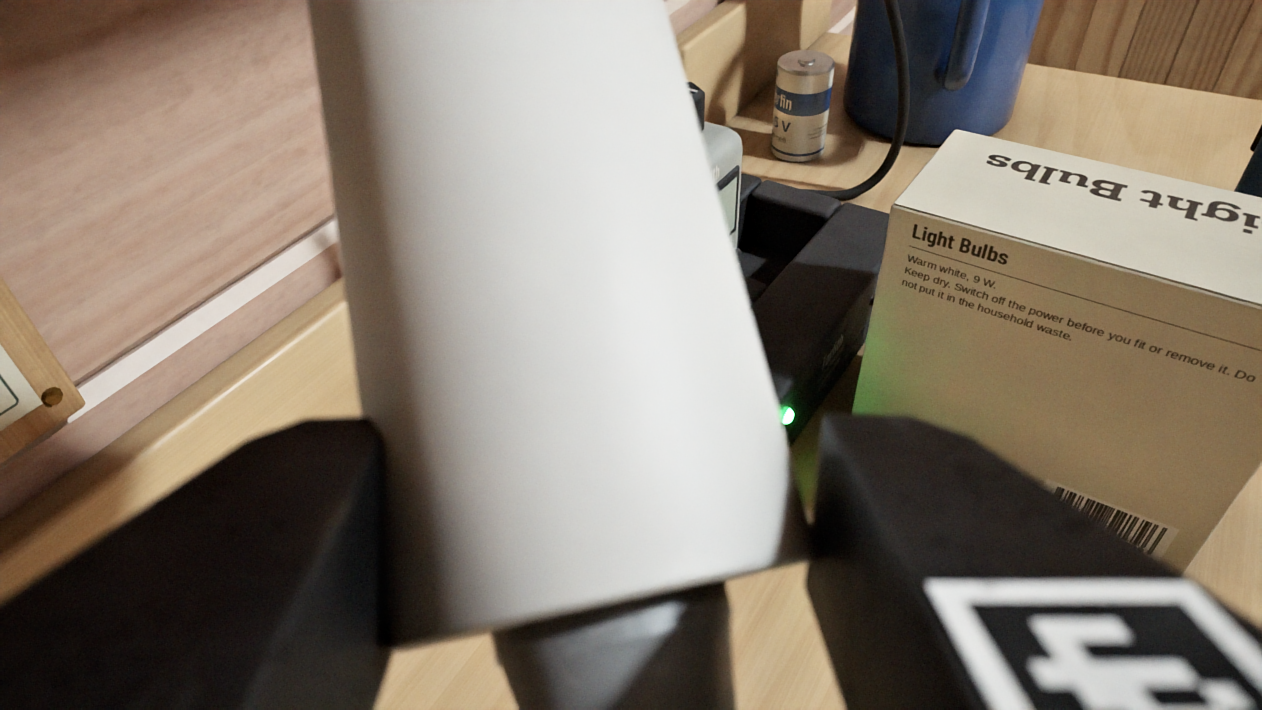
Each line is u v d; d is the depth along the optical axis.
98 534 0.256
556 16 0.097
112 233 0.249
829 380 0.356
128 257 0.256
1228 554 0.299
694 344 0.089
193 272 0.276
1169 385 0.251
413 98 0.095
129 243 0.254
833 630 0.092
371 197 0.096
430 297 0.089
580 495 0.079
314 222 0.313
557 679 0.088
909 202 0.270
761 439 0.091
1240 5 1.675
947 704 0.061
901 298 0.291
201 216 0.272
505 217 0.088
